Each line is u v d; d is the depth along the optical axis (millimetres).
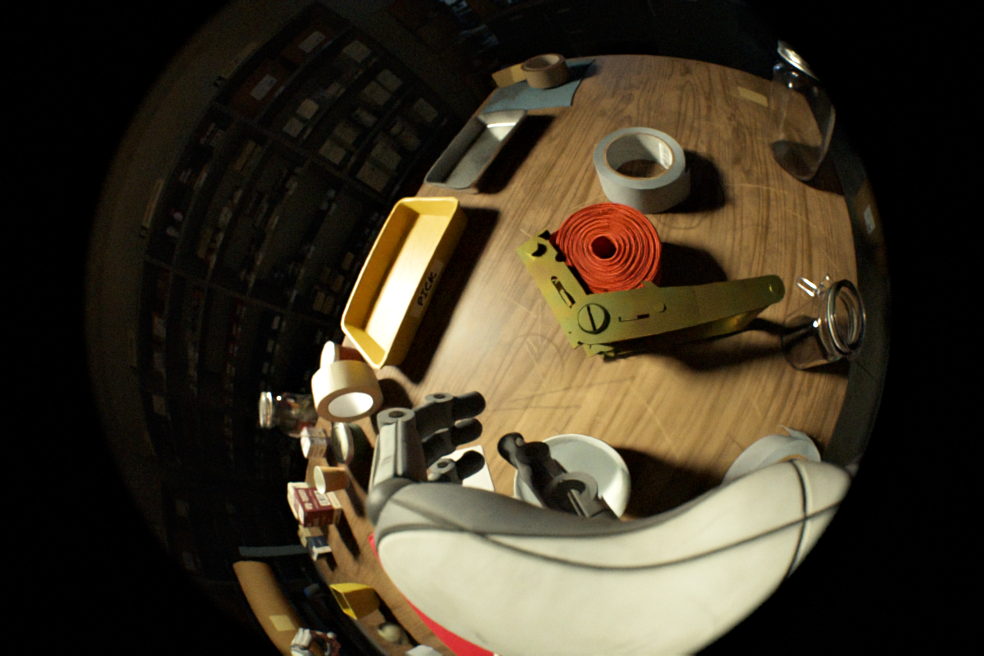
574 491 75
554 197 316
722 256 178
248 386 1369
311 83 1001
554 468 99
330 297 1530
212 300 1078
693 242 200
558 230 227
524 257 232
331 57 964
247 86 542
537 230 316
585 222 213
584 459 198
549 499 76
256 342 1315
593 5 546
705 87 195
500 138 418
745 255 161
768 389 120
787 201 122
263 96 667
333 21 615
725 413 144
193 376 889
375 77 1199
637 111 270
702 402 161
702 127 202
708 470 134
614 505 130
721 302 118
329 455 464
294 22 431
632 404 201
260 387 1259
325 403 311
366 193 1398
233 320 1136
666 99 241
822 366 76
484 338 315
